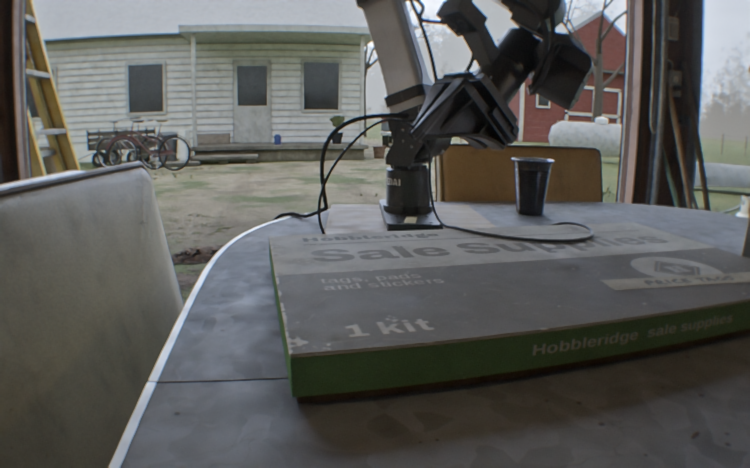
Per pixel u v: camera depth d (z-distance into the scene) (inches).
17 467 10.18
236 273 18.93
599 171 42.39
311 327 11.10
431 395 10.61
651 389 10.55
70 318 13.47
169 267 20.57
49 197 13.70
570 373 11.47
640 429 9.06
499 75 22.85
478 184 38.95
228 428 9.19
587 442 8.78
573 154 41.44
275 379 11.15
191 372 11.27
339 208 31.12
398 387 10.62
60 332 12.91
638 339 11.89
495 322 11.49
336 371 10.07
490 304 12.65
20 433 10.57
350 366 10.12
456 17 21.81
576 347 11.43
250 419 9.53
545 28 21.40
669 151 93.03
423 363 10.51
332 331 10.92
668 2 81.87
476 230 21.36
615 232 21.45
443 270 15.54
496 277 14.89
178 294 21.03
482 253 17.61
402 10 25.95
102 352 14.68
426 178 27.31
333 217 28.23
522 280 14.61
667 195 95.06
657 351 12.32
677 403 9.89
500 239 19.77
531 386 10.93
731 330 12.83
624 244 19.22
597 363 11.86
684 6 87.19
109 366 14.89
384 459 8.45
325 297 13.02
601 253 17.79
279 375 11.34
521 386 10.94
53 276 13.08
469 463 8.33
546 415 9.75
